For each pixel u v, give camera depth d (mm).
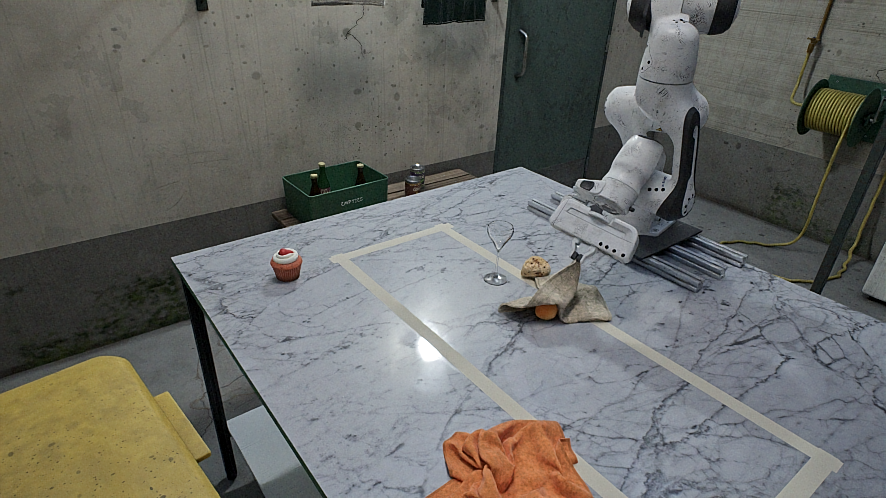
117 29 1932
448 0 2461
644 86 1157
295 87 2400
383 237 1559
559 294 1226
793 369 1124
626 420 985
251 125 2354
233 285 1317
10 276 2052
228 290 1298
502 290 1342
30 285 2104
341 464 880
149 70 2042
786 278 3050
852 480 889
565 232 1279
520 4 2945
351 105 2597
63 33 1847
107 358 1004
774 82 3470
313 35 2352
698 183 4057
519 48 3069
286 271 1316
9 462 791
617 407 1012
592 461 903
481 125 3140
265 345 1129
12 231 1996
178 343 2403
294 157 2534
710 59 3750
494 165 3332
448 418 973
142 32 1980
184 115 2179
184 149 2232
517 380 1065
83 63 1914
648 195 1260
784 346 1189
